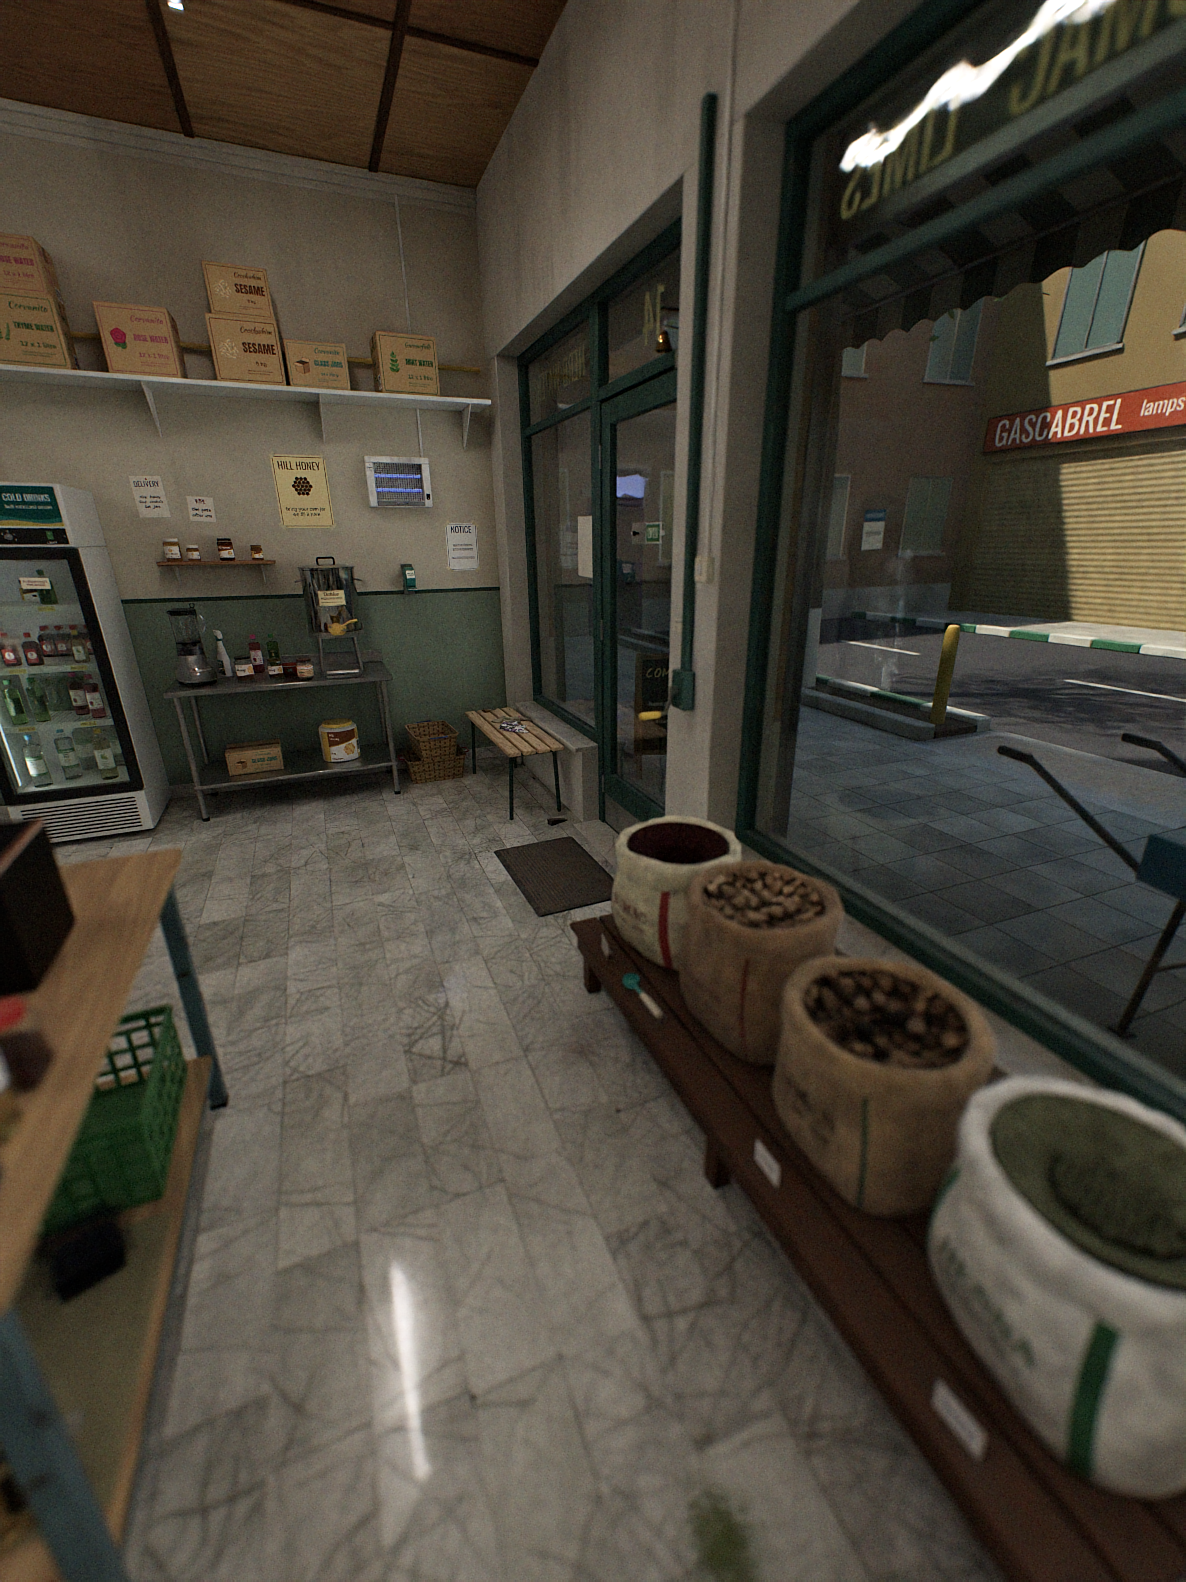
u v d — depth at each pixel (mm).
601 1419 1268
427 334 4061
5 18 2682
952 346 12202
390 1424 1268
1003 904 2972
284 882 3253
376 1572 1095
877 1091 1237
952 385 12475
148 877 1602
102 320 3317
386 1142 1843
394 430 4154
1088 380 11198
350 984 2497
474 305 4105
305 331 3837
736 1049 1716
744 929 1605
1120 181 2584
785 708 2521
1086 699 6527
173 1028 1768
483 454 4387
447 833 3768
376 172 3693
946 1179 1151
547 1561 1102
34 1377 827
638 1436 1245
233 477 3927
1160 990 2414
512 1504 1164
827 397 2142
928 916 2886
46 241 3355
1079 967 2542
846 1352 1366
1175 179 2489
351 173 3661
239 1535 1139
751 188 1846
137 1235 1408
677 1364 1348
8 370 3241
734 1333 1397
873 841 3594
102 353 3554
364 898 3095
